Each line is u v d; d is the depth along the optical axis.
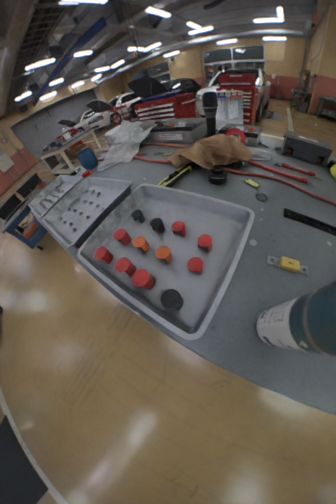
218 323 0.180
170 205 0.315
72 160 2.734
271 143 0.426
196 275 0.221
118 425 0.535
